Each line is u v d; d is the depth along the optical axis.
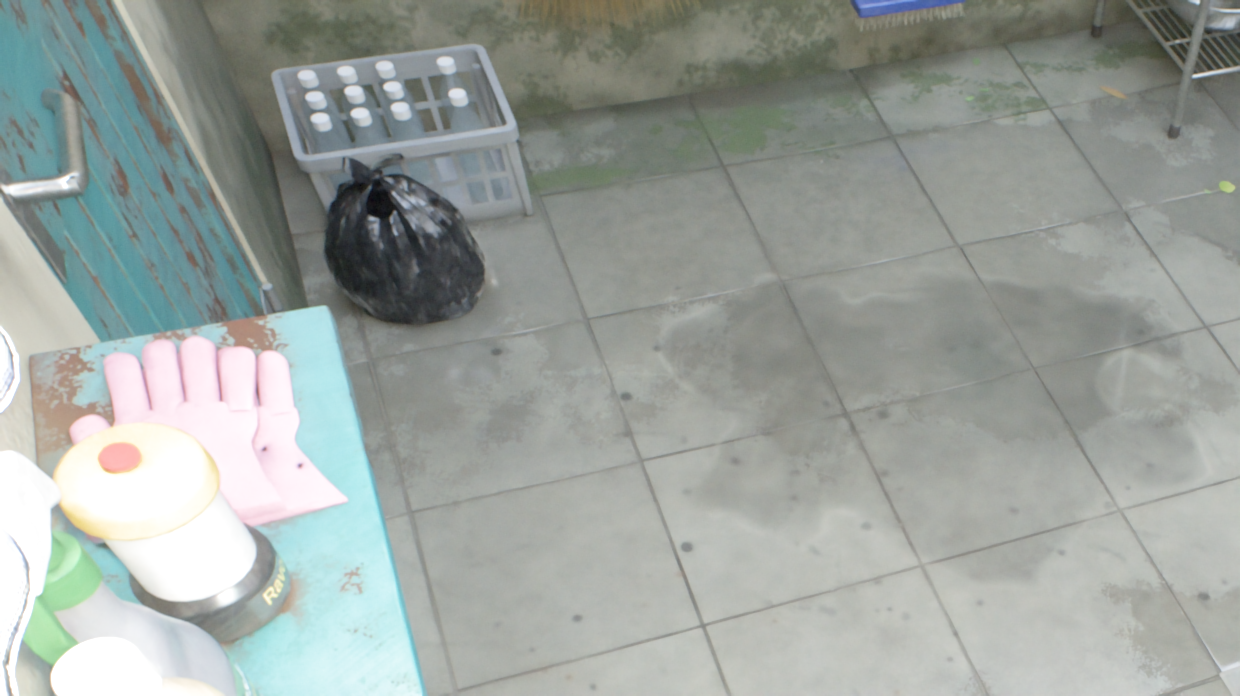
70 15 1.510
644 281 2.552
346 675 0.801
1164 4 3.207
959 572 2.205
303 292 2.426
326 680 0.798
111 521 0.705
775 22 2.848
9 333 0.912
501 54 2.681
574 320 2.475
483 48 2.592
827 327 2.522
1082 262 2.691
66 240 1.201
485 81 2.620
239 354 0.922
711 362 2.443
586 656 2.053
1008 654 2.116
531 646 2.053
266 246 2.175
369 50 2.581
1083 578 2.219
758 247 2.637
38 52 1.270
